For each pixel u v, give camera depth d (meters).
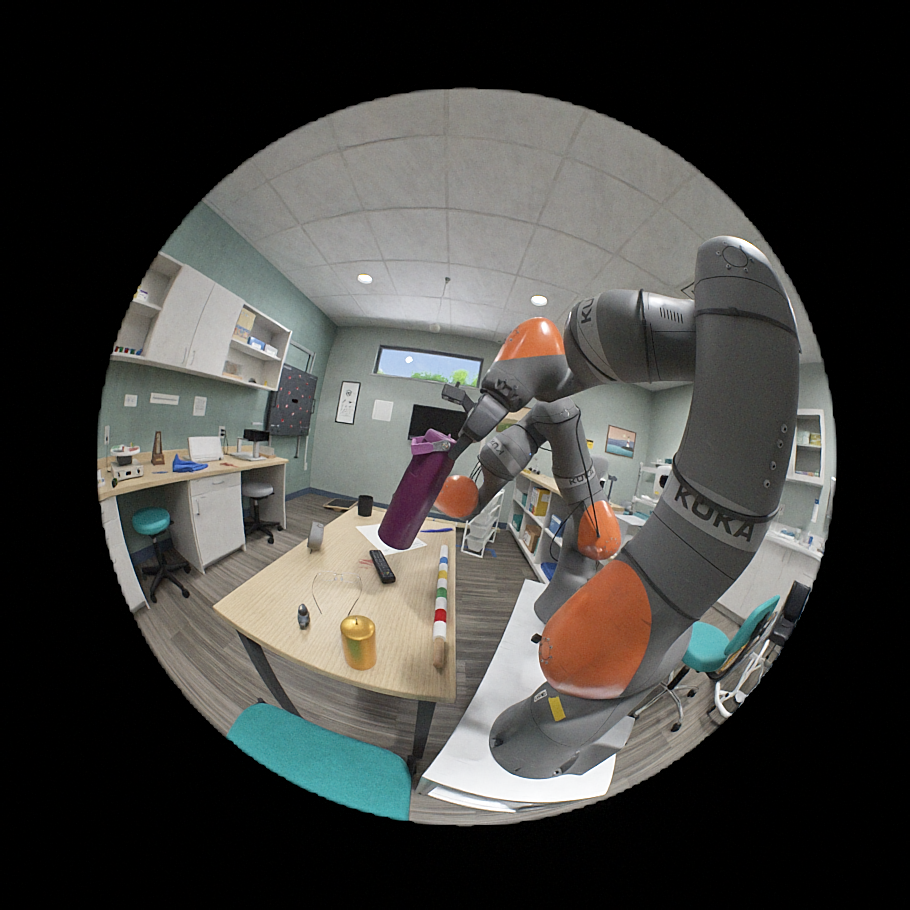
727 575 0.097
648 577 0.154
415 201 0.906
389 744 0.404
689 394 2.455
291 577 0.507
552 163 0.489
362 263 1.585
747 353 0.068
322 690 0.570
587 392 3.272
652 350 0.195
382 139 0.344
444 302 2.278
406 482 0.416
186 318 0.569
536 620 0.690
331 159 0.395
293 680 0.547
